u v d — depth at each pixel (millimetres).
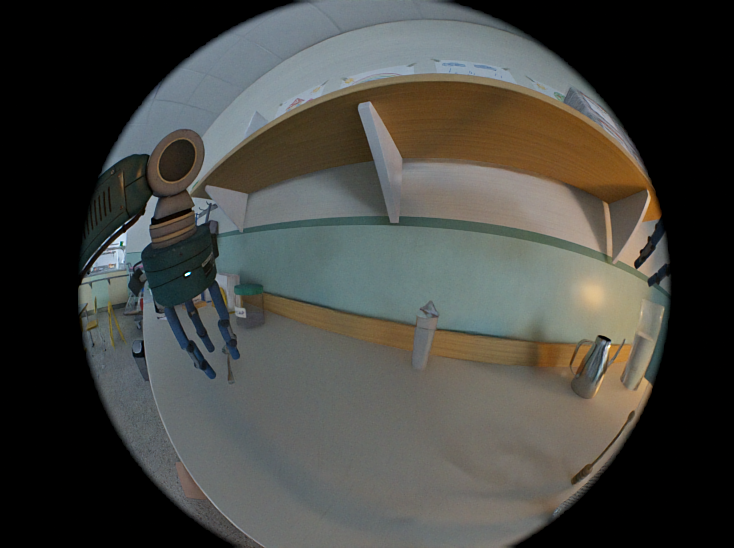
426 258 416
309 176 511
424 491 93
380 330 434
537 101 80
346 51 380
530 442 117
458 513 56
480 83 104
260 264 632
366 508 75
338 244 495
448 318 412
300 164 417
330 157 389
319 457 133
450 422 193
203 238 132
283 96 542
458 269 392
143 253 77
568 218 261
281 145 307
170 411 92
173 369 169
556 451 76
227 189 507
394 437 173
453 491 87
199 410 129
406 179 409
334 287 514
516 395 223
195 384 170
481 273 374
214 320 419
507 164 285
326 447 149
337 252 499
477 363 351
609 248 198
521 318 344
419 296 432
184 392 141
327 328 490
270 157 353
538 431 128
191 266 122
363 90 163
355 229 472
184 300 121
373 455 145
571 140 102
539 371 278
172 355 200
